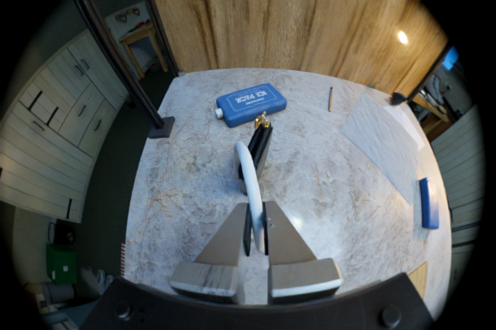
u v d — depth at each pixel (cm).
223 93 36.7
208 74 41.3
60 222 90.1
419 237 17.4
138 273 20.4
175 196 26.4
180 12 22.9
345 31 23.5
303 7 20.8
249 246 7.0
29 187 37.2
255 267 21.0
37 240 53.6
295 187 25.9
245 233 6.7
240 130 31.3
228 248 5.6
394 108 34.7
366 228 21.4
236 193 26.1
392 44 19.4
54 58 37.1
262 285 19.6
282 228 6.4
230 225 7.2
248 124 31.9
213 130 31.8
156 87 156.5
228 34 30.8
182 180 27.6
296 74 39.8
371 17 15.7
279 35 30.1
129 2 80.6
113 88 126.4
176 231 23.8
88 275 70.8
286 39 31.0
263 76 39.4
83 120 93.3
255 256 21.7
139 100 23.2
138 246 22.6
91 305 47.9
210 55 37.2
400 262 16.6
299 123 31.5
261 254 21.8
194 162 28.9
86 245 82.8
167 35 28.8
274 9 22.9
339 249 20.7
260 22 27.0
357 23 19.6
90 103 97.8
